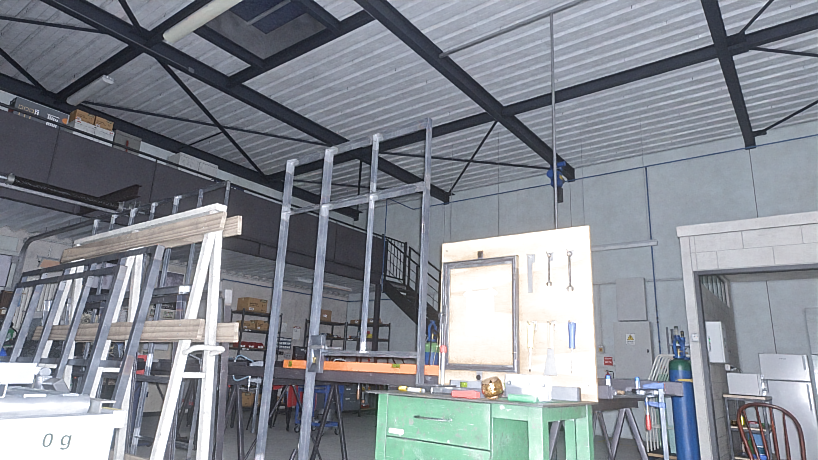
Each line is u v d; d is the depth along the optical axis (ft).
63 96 27.620
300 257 33.152
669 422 21.874
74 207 22.994
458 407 6.171
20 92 27.321
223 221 8.603
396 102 27.676
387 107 28.084
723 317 24.510
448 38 22.031
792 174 27.714
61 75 26.536
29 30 23.033
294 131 31.462
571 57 22.988
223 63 24.776
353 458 18.810
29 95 27.619
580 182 34.650
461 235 39.450
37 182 18.100
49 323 10.982
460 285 8.359
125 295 11.517
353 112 28.769
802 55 21.969
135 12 21.562
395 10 20.416
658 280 30.329
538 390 6.185
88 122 28.692
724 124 28.462
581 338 7.014
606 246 27.225
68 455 3.561
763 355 24.991
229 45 22.933
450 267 8.525
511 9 20.252
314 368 9.829
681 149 31.298
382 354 9.038
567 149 32.259
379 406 6.875
